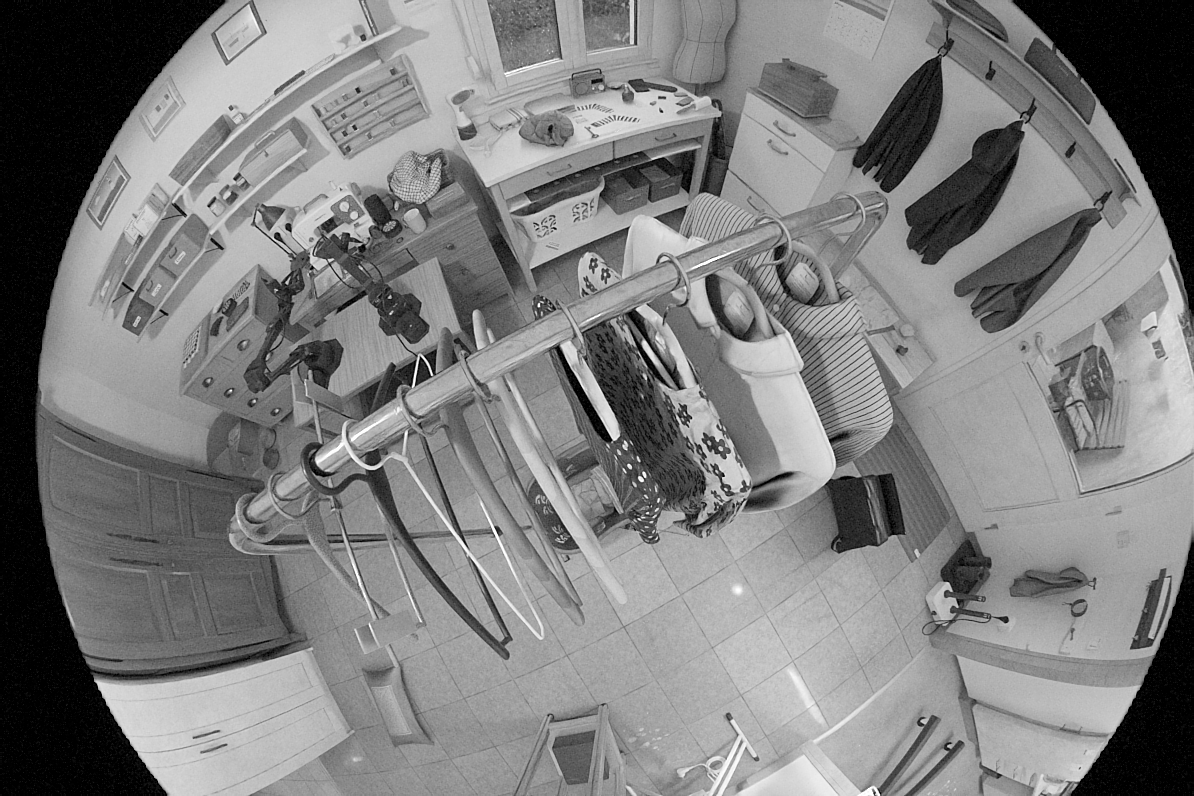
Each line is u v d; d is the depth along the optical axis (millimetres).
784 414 377
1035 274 668
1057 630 670
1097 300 465
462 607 308
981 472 1377
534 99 1397
